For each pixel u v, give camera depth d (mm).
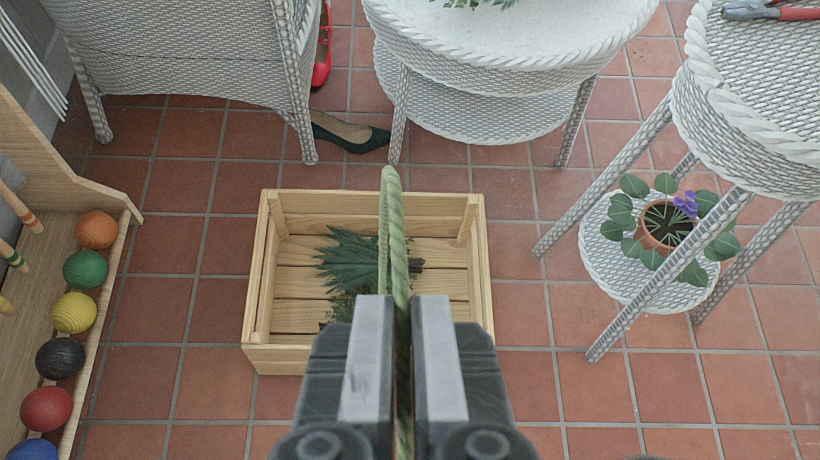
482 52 1062
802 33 754
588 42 1093
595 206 1234
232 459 1155
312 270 1342
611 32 1108
